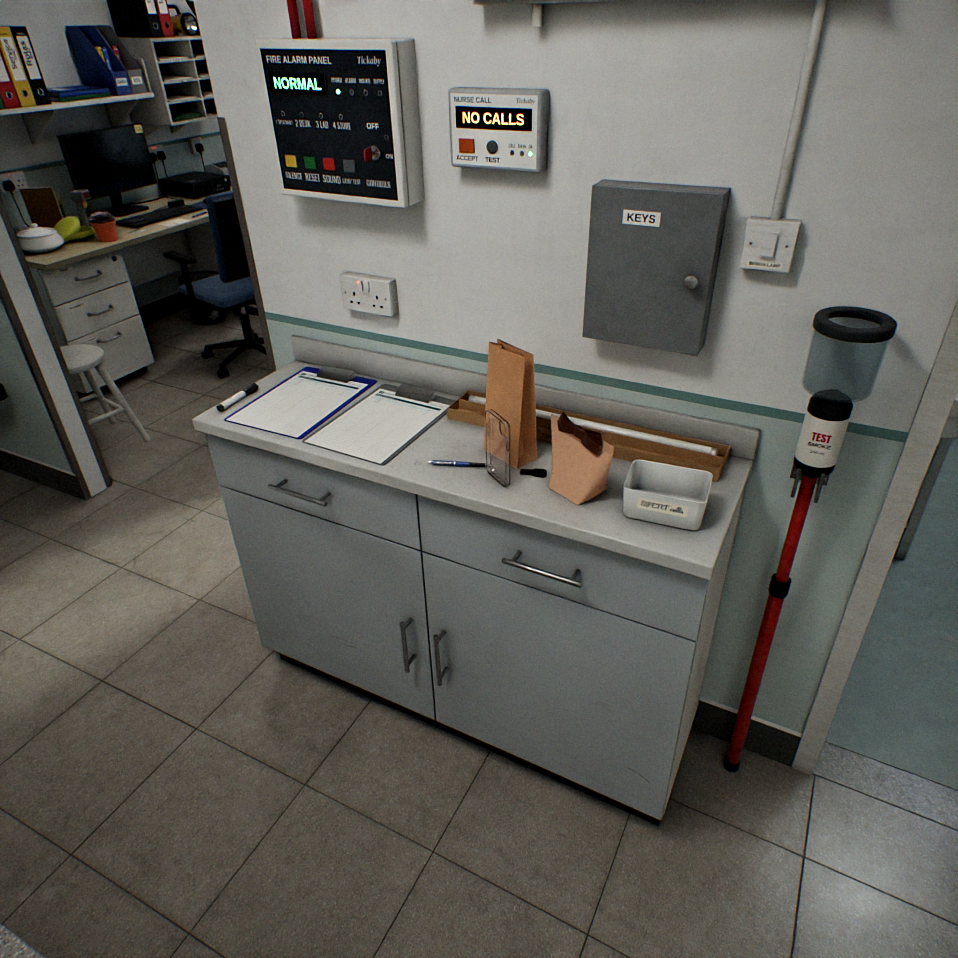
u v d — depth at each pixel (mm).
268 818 1826
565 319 1568
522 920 1611
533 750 1787
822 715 1771
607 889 1661
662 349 1434
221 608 2468
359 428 1660
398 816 1819
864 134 1161
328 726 2050
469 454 1559
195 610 2461
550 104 1360
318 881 1693
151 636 2366
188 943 1595
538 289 1562
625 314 1434
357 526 1670
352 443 1603
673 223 1304
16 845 1794
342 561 1767
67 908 1667
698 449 1506
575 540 1347
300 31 1497
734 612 1751
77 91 3749
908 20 1073
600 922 1604
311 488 1680
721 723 1950
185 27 4170
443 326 1730
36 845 1792
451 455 1557
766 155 1237
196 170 4794
